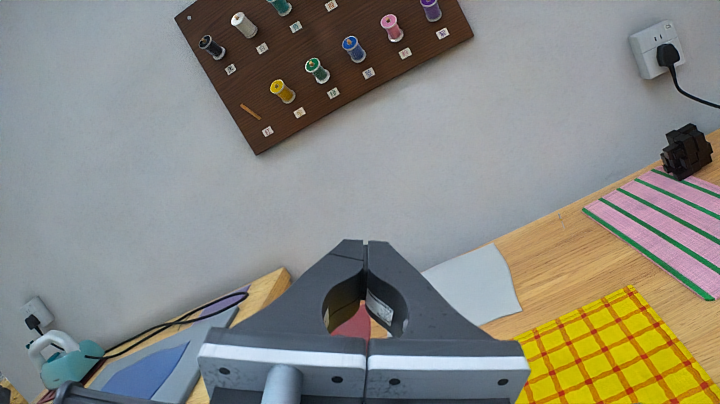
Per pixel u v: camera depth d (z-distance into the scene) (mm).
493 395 102
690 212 498
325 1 677
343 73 721
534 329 489
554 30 676
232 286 919
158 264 915
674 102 698
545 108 728
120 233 894
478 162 775
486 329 539
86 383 845
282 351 97
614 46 675
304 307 125
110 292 961
